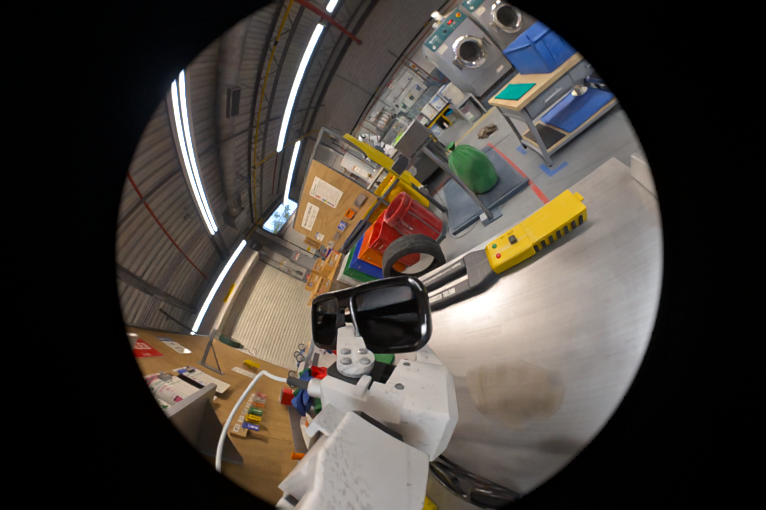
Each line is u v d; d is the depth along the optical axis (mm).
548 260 181
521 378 143
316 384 68
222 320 2396
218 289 2541
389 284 133
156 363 283
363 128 3891
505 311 213
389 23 1652
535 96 539
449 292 312
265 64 1198
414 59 2319
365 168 4339
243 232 3703
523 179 1062
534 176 1010
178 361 474
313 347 1206
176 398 151
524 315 184
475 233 1419
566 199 155
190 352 713
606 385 55
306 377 631
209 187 1761
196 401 171
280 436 429
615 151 386
